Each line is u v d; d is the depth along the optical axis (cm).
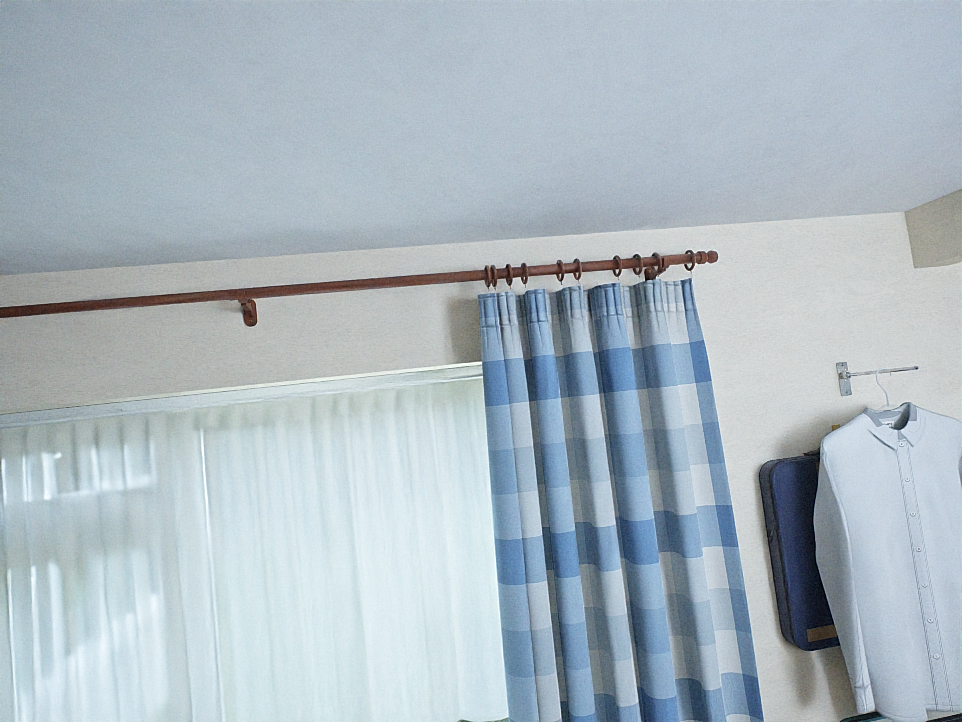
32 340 164.4
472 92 98.6
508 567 165.1
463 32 82.9
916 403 202.0
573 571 165.7
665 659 168.0
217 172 117.2
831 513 175.4
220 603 166.8
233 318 172.6
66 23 72.5
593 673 174.8
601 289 176.7
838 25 91.5
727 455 190.6
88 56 78.9
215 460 171.9
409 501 176.8
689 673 177.6
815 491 185.1
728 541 178.4
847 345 200.2
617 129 118.4
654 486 182.0
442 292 182.1
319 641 171.9
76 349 165.8
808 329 198.7
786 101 114.7
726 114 117.3
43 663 158.2
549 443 167.9
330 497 173.9
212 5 72.3
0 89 83.7
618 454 173.8
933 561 176.7
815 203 185.6
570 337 173.6
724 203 174.9
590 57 92.5
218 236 153.6
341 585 171.5
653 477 182.2
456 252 183.8
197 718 164.1
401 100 98.6
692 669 177.0
